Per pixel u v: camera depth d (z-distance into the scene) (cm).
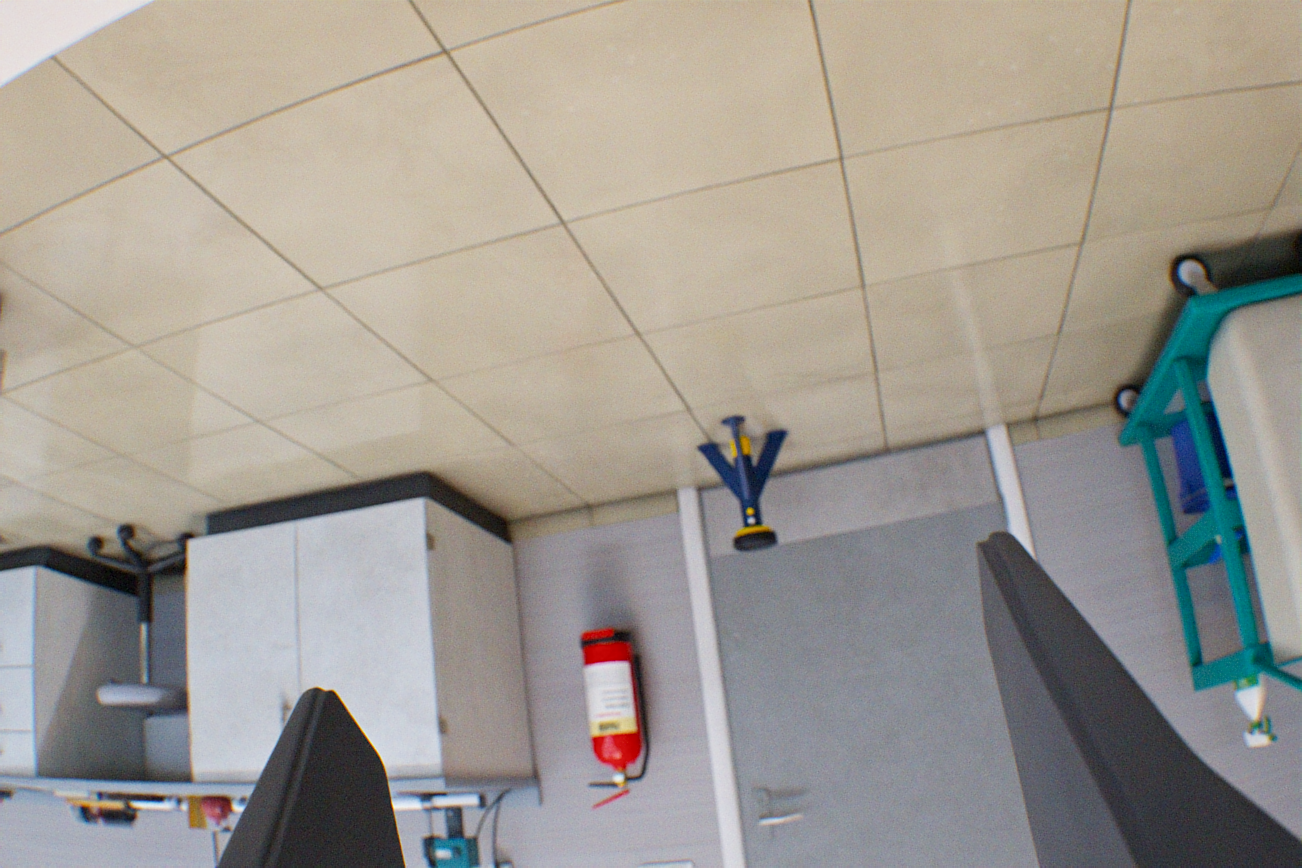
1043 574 7.1
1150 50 129.4
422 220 155.8
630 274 180.1
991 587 7.5
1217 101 141.4
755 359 221.0
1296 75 133.9
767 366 225.3
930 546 279.1
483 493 287.4
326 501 271.1
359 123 131.1
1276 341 173.7
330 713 8.2
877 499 287.9
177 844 306.3
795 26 123.1
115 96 115.5
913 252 183.0
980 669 263.2
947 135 148.6
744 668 281.3
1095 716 5.8
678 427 254.8
